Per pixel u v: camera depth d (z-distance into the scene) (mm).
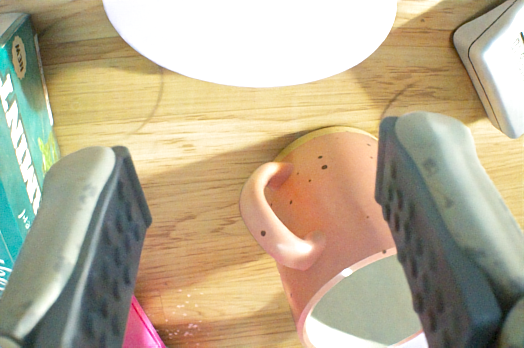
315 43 151
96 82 203
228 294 308
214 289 302
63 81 199
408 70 228
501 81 207
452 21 215
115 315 56
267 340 351
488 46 196
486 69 202
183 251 276
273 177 214
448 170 54
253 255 289
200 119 225
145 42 139
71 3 179
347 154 212
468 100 247
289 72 156
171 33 139
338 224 183
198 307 311
